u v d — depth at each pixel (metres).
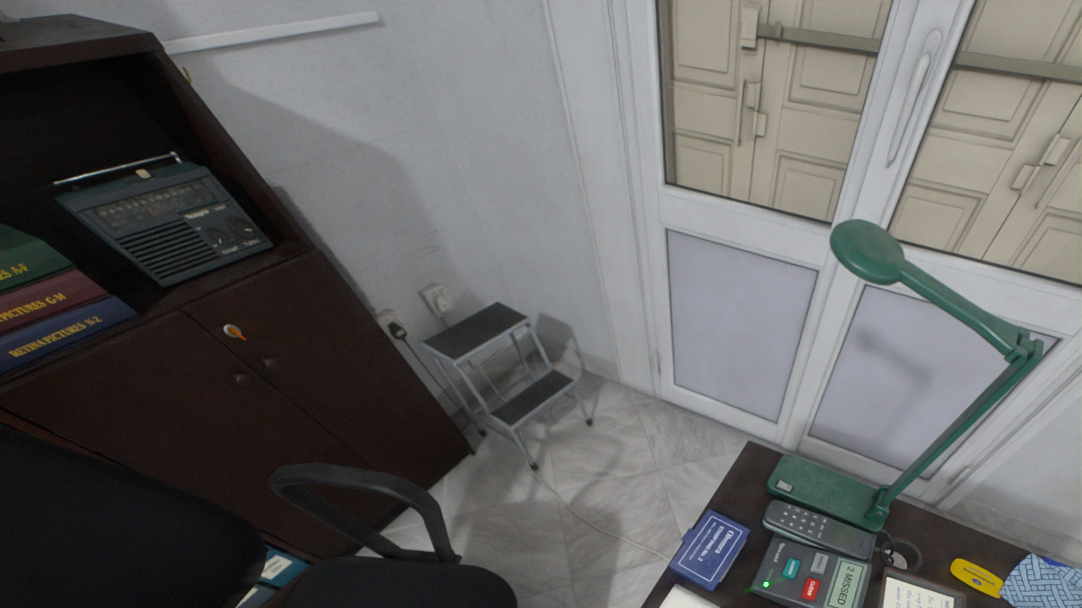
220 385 0.844
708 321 1.320
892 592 0.459
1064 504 1.235
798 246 0.997
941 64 0.671
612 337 1.580
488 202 1.364
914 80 0.659
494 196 1.333
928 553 0.514
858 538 0.477
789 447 1.584
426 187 1.250
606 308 1.473
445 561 0.817
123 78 0.721
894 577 0.476
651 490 1.491
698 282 1.224
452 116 1.178
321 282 0.917
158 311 0.747
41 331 0.654
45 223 0.728
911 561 0.522
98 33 0.605
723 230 1.052
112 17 0.715
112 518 0.491
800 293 1.102
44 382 0.661
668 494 1.484
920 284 0.294
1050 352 0.928
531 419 1.668
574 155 1.084
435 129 1.207
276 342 0.893
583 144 1.053
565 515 1.421
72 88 0.698
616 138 1.004
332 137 1.022
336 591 0.718
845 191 0.866
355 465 1.158
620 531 1.393
